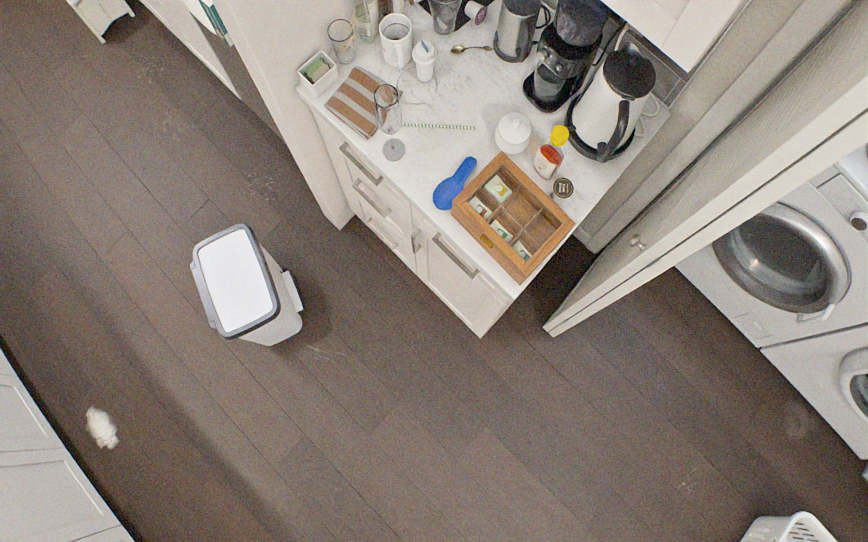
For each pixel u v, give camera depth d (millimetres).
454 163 1198
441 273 1637
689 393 1996
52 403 1978
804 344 1744
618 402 1989
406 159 1200
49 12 2371
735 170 775
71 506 1626
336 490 1922
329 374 2008
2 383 1765
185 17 1752
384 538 1889
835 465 1934
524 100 1232
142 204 2149
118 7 2251
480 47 1251
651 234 1148
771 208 1401
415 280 2084
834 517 1891
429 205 1177
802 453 1945
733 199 748
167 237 2119
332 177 1747
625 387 2001
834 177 1182
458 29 1270
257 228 2127
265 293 1656
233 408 1981
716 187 825
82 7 2111
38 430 1773
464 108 1227
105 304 2062
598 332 2044
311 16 1112
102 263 2097
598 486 1927
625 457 1948
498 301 1325
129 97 2256
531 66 1251
